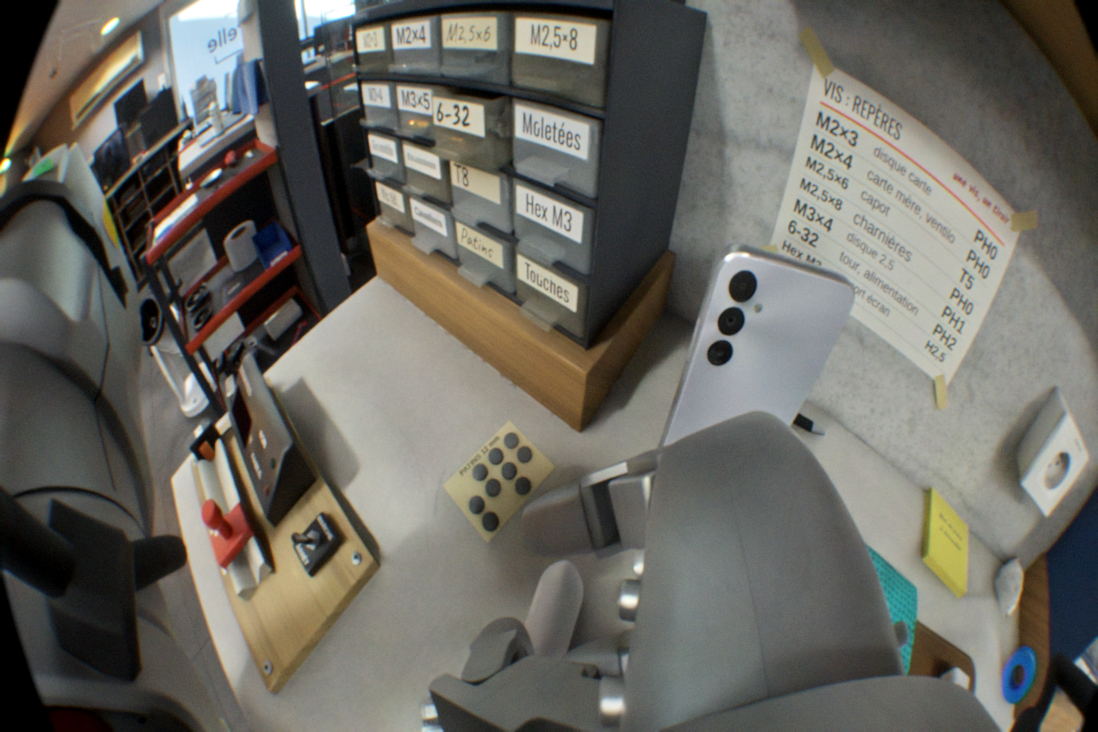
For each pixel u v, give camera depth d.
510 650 0.088
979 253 0.151
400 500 0.247
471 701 0.063
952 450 0.225
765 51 0.210
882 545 0.231
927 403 0.234
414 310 0.363
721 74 0.241
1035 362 0.127
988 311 0.160
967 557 0.207
